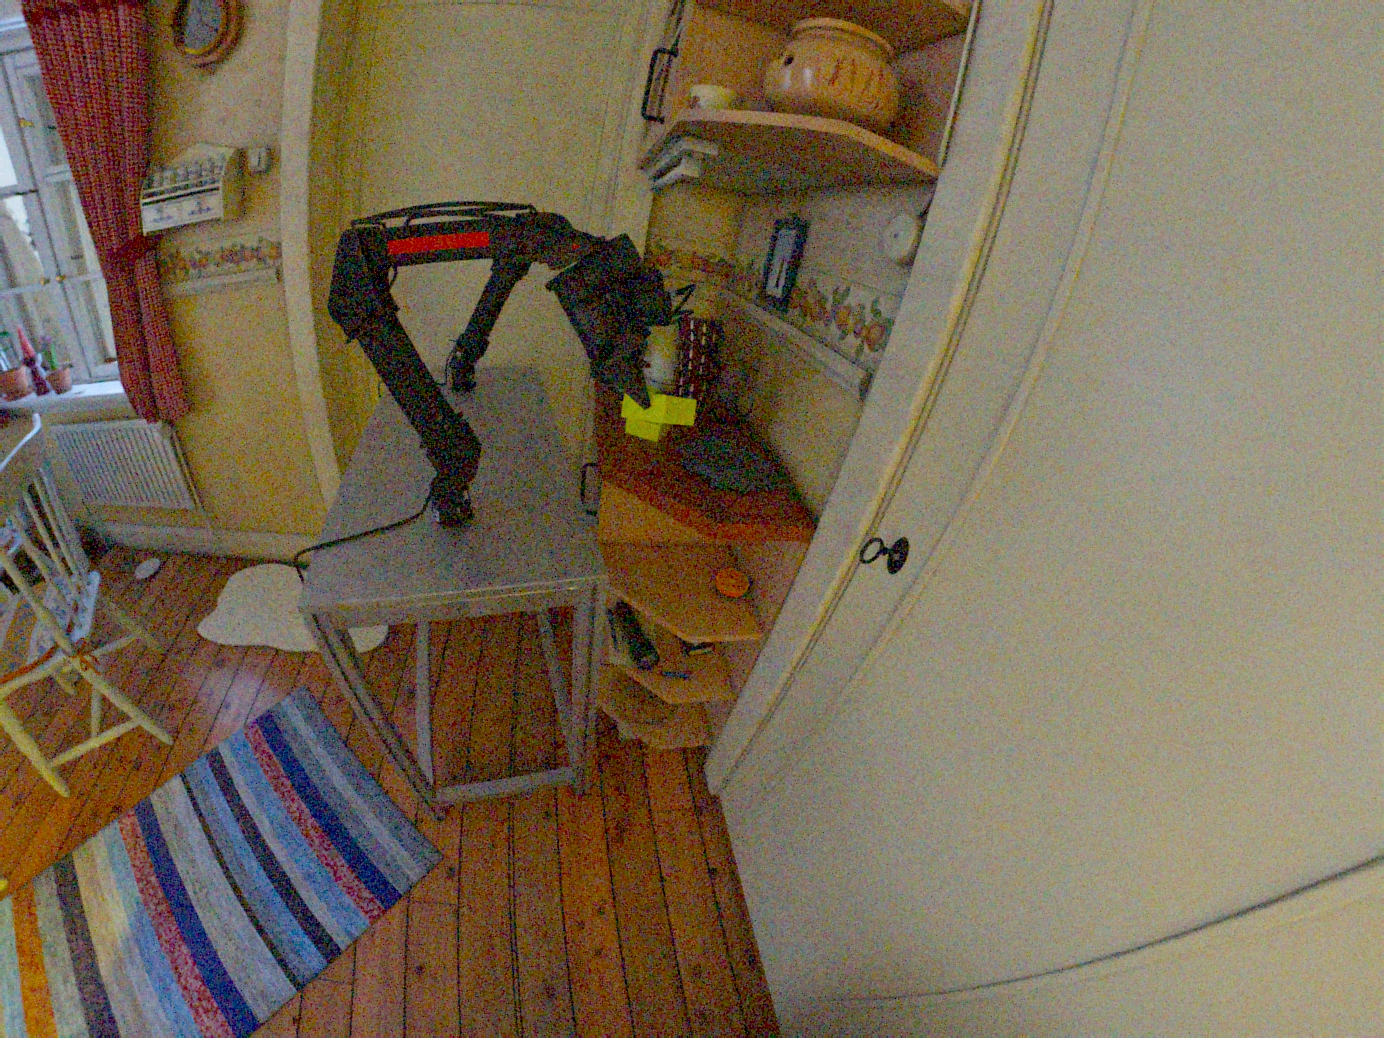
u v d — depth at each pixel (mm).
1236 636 170
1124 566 270
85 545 1013
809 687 763
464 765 1086
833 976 537
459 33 753
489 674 1351
